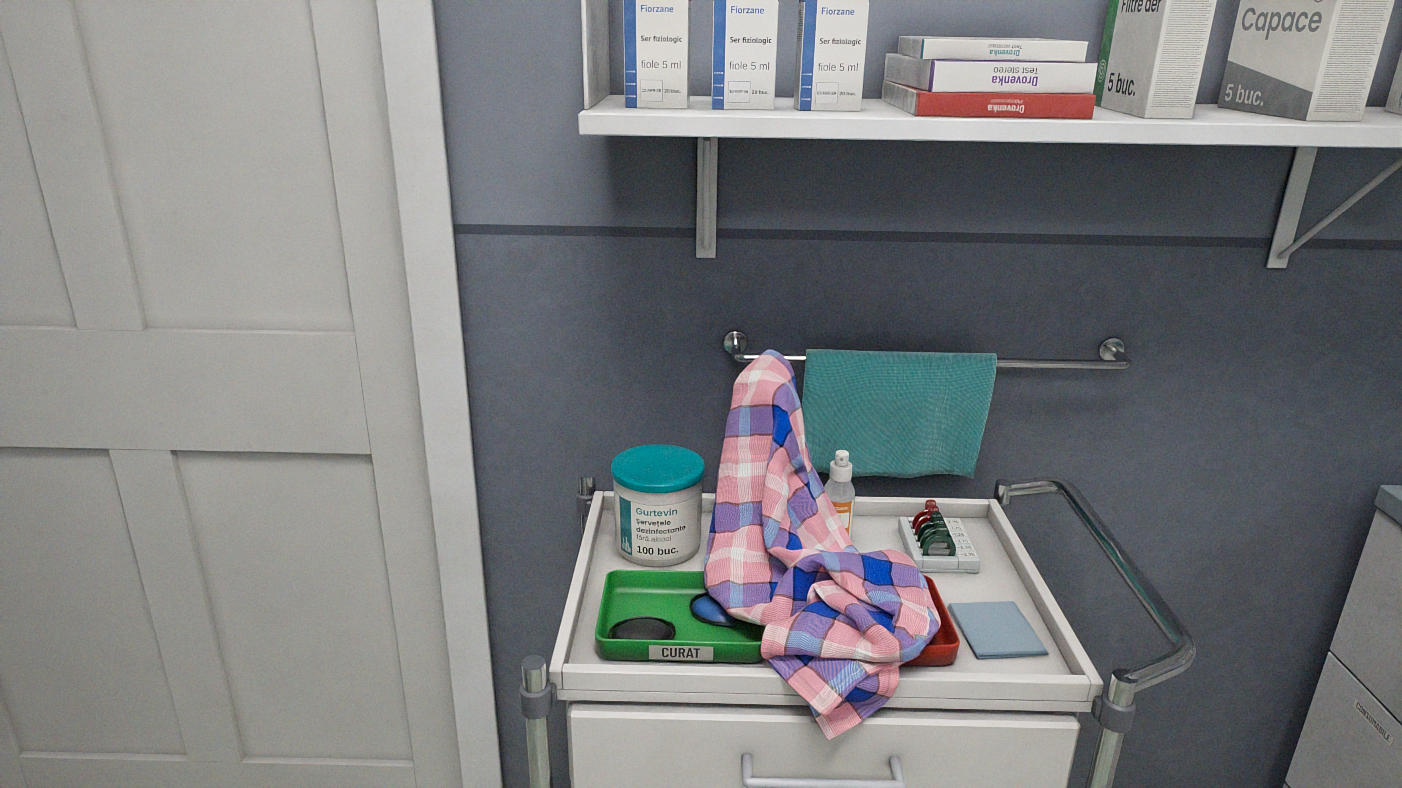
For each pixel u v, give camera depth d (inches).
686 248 44.79
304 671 58.58
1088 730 55.70
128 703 59.82
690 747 34.37
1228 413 47.60
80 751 61.46
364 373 50.07
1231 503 49.60
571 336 46.63
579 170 43.45
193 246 48.09
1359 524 49.96
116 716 60.26
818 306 45.79
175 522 53.91
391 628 57.18
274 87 44.97
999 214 43.89
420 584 55.24
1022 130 33.71
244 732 60.58
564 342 46.76
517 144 43.04
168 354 49.86
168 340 49.55
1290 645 53.06
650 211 44.13
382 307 48.61
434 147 42.70
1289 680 54.01
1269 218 43.73
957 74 33.64
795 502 39.75
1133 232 44.10
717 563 38.56
